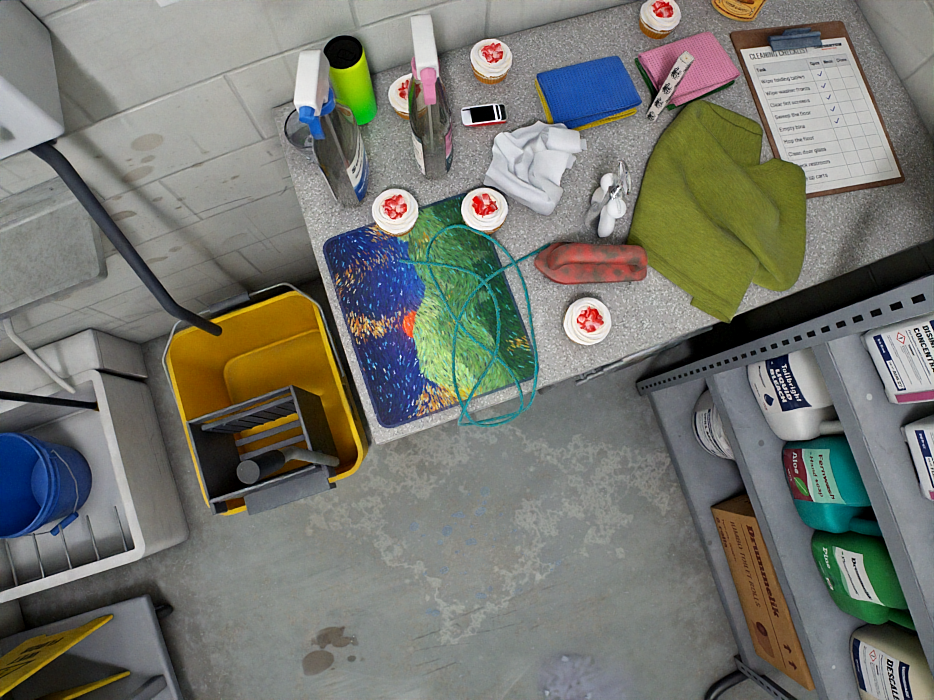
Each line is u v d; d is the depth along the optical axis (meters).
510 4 0.888
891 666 0.999
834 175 0.912
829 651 1.138
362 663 1.626
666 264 0.884
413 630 1.643
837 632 1.144
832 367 0.824
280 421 1.656
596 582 1.664
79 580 1.660
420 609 1.653
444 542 1.686
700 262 0.875
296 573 1.669
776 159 0.897
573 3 0.932
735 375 1.238
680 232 0.879
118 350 1.627
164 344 1.783
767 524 1.187
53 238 0.925
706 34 0.923
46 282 0.912
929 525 0.775
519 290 0.883
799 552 1.174
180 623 1.642
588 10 0.963
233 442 1.429
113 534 1.656
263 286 1.710
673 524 1.691
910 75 0.928
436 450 1.730
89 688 1.304
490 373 0.858
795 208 0.885
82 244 0.923
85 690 1.290
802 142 0.922
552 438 1.735
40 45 0.593
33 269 0.916
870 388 0.809
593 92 0.904
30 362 1.491
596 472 1.718
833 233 0.899
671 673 1.617
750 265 0.859
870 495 0.818
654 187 0.881
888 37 0.942
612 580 1.665
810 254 0.893
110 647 1.478
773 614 1.361
